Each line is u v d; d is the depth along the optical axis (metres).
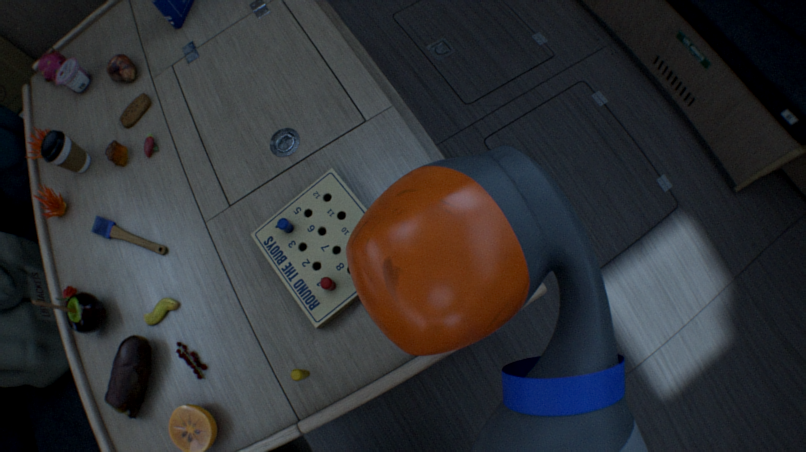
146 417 0.647
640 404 1.126
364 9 1.679
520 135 1.425
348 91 0.741
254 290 0.674
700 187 1.262
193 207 0.734
